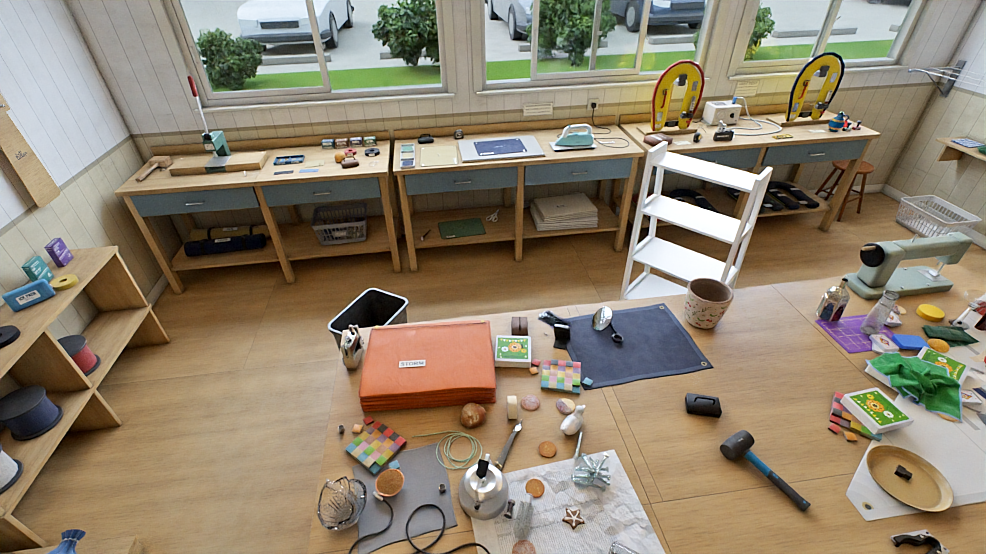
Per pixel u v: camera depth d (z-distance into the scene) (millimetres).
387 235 3763
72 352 2406
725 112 3676
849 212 4329
